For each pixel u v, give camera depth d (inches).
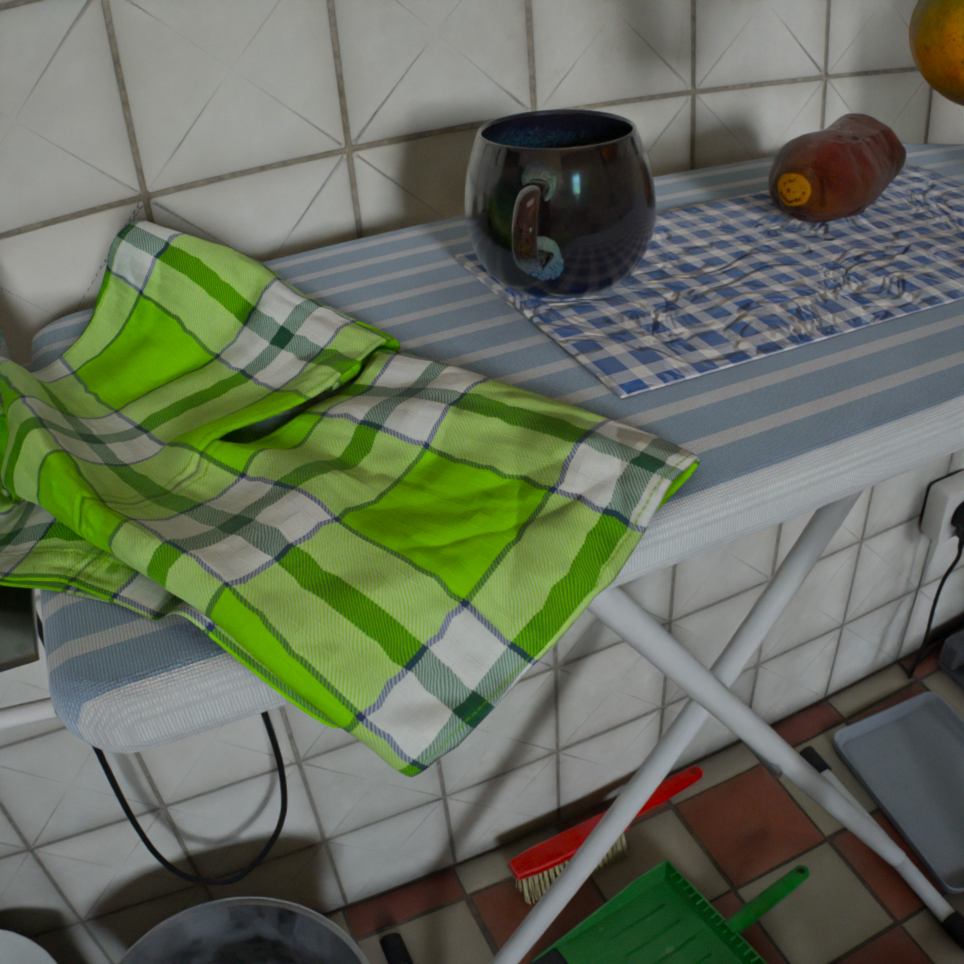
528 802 46.57
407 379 17.19
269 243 27.00
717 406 16.44
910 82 33.21
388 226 28.24
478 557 13.49
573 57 27.65
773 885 41.79
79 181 23.83
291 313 18.96
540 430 15.03
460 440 15.49
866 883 43.50
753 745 30.00
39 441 14.95
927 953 39.73
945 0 13.63
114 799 35.50
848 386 16.69
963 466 47.72
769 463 14.98
